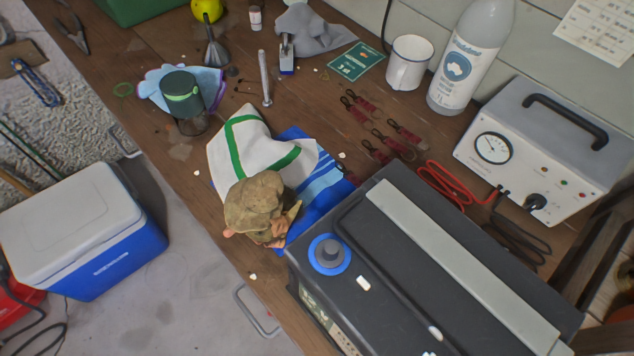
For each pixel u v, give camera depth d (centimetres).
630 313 42.7
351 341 33.6
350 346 35.4
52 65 112.7
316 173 57.8
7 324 115.1
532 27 54.3
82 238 101.9
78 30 74.4
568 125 49.8
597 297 48.2
